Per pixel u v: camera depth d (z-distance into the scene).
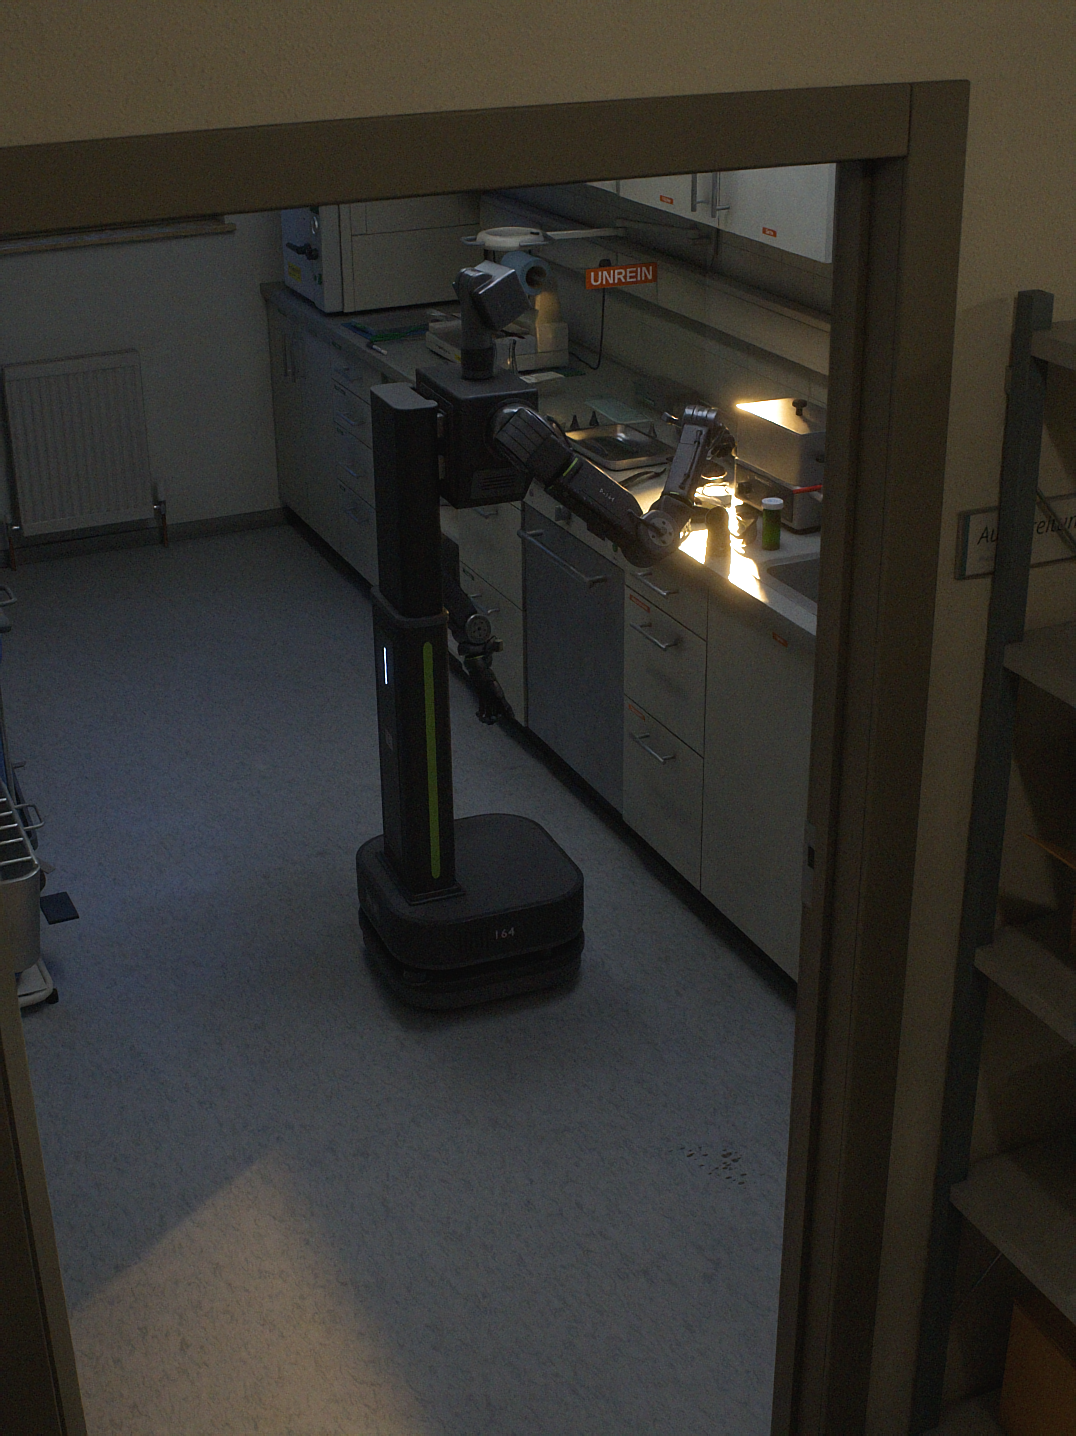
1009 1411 2.807
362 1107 3.846
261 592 6.527
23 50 1.656
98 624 6.286
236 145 1.752
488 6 1.808
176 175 1.740
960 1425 2.840
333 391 6.292
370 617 6.296
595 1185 3.608
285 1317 3.289
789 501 4.198
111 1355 3.206
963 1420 2.849
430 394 3.821
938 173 2.063
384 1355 3.202
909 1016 2.544
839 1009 2.521
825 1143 2.622
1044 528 2.313
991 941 2.491
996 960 2.453
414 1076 3.942
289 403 6.793
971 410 2.214
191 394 6.862
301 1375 3.160
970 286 2.149
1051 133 2.116
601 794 4.853
